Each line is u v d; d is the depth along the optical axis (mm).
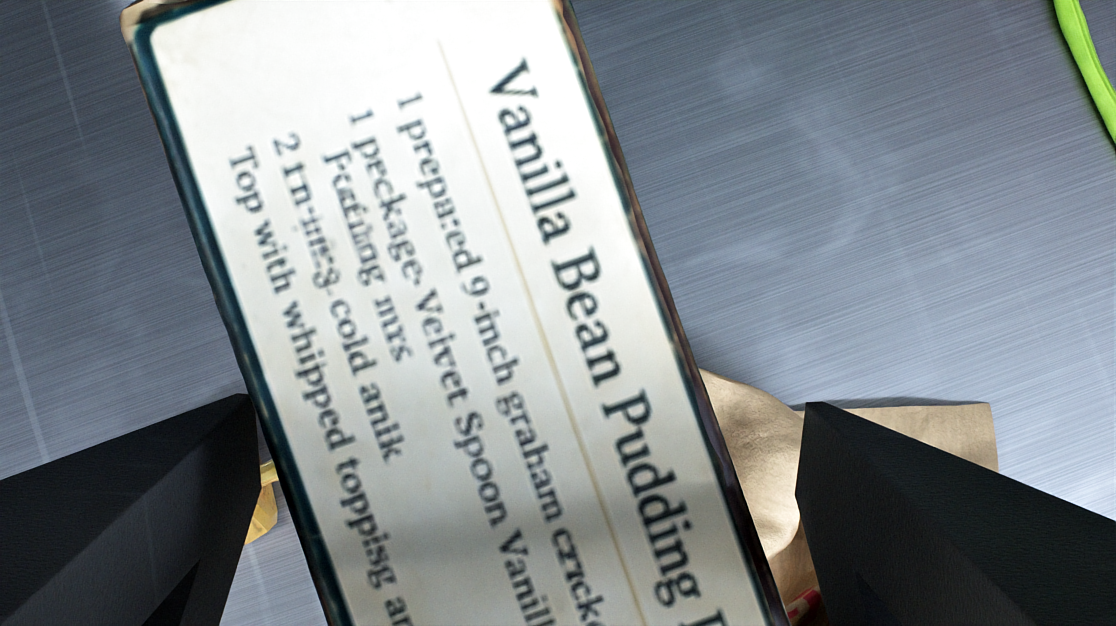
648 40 501
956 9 498
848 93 496
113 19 508
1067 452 478
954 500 116
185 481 124
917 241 489
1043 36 496
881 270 488
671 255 491
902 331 485
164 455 123
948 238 489
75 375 493
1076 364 482
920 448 129
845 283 488
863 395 483
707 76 498
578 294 124
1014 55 496
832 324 486
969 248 488
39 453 490
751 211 492
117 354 493
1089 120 492
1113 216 488
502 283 124
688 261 490
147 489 115
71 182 501
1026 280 486
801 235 490
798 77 497
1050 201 489
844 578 133
